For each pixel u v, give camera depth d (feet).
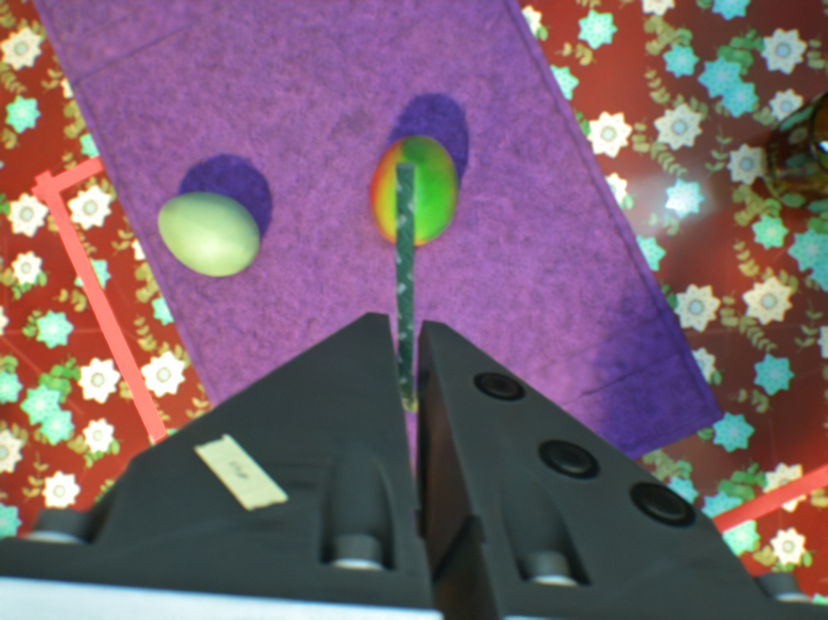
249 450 0.245
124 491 0.213
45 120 1.736
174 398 1.680
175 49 1.708
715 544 0.249
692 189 1.623
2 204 1.733
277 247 1.667
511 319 1.623
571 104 1.651
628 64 1.647
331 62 1.680
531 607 0.203
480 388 0.323
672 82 1.638
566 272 1.620
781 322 1.596
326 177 1.668
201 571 0.190
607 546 0.236
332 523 0.234
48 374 1.704
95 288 1.705
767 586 0.235
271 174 1.677
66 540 0.190
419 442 0.350
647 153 1.634
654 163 1.632
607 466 0.284
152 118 1.703
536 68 1.647
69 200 1.722
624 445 1.592
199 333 1.670
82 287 1.709
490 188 1.641
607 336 1.607
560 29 1.662
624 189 1.634
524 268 1.626
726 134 1.624
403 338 0.356
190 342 1.670
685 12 1.644
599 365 1.605
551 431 0.301
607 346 1.606
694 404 1.587
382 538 0.230
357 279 1.651
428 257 1.642
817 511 1.571
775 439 1.584
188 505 0.213
